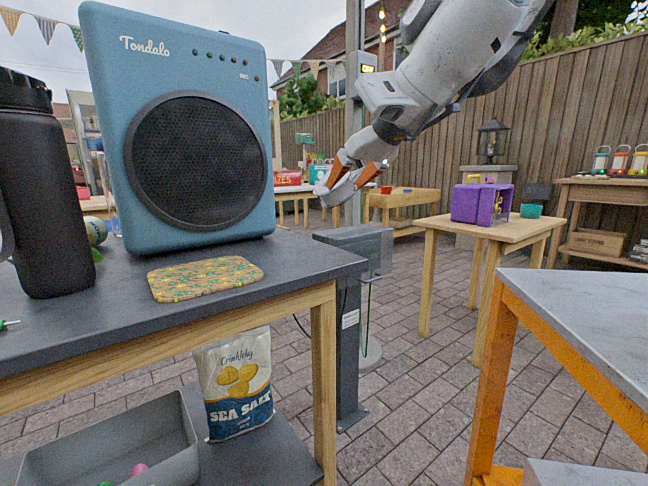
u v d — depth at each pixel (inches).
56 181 14.36
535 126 106.75
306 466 26.82
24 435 39.37
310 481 25.55
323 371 23.95
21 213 13.70
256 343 28.88
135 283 16.93
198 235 22.45
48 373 12.58
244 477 25.94
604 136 92.61
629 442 37.13
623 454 35.64
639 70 84.46
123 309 13.85
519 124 110.44
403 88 14.90
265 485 25.27
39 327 12.38
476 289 69.48
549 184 101.98
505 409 42.36
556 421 40.27
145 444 29.02
